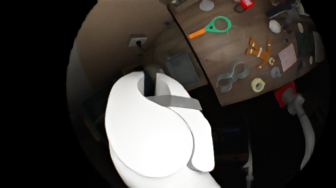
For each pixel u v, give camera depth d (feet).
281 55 0.515
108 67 0.850
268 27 0.431
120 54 0.943
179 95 0.206
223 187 3.616
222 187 3.673
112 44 0.539
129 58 1.393
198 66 1.475
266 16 0.360
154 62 1.702
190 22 0.680
